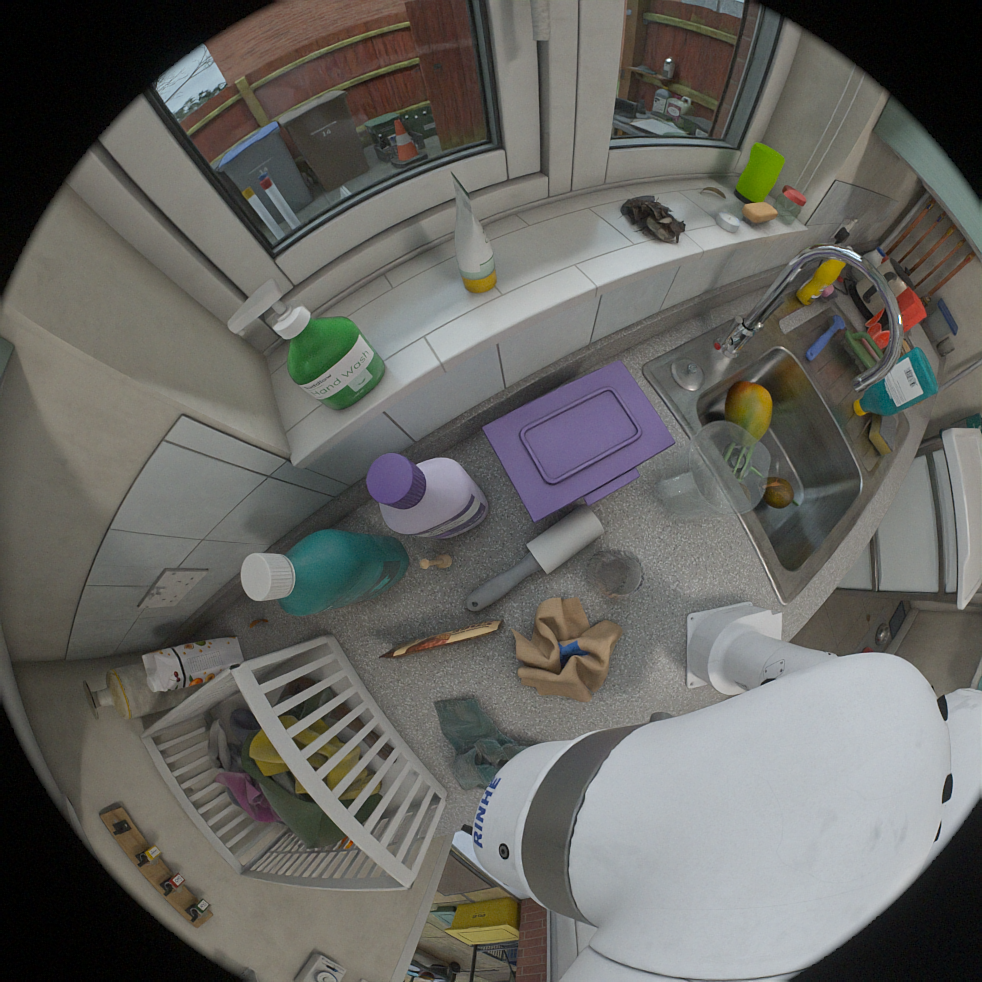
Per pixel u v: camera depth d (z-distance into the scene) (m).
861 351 0.487
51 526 0.090
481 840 0.085
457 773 0.404
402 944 0.293
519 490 0.412
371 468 0.273
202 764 0.372
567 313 0.377
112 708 0.225
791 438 0.655
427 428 0.458
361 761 0.346
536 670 0.425
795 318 0.545
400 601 0.503
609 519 0.504
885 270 0.378
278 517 0.409
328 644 0.468
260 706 0.267
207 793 0.323
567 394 0.428
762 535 0.481
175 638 0.453
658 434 0.413
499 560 0.504
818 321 0.547
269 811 0.325
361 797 0.292
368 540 0.399
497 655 0.482
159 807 0.174
